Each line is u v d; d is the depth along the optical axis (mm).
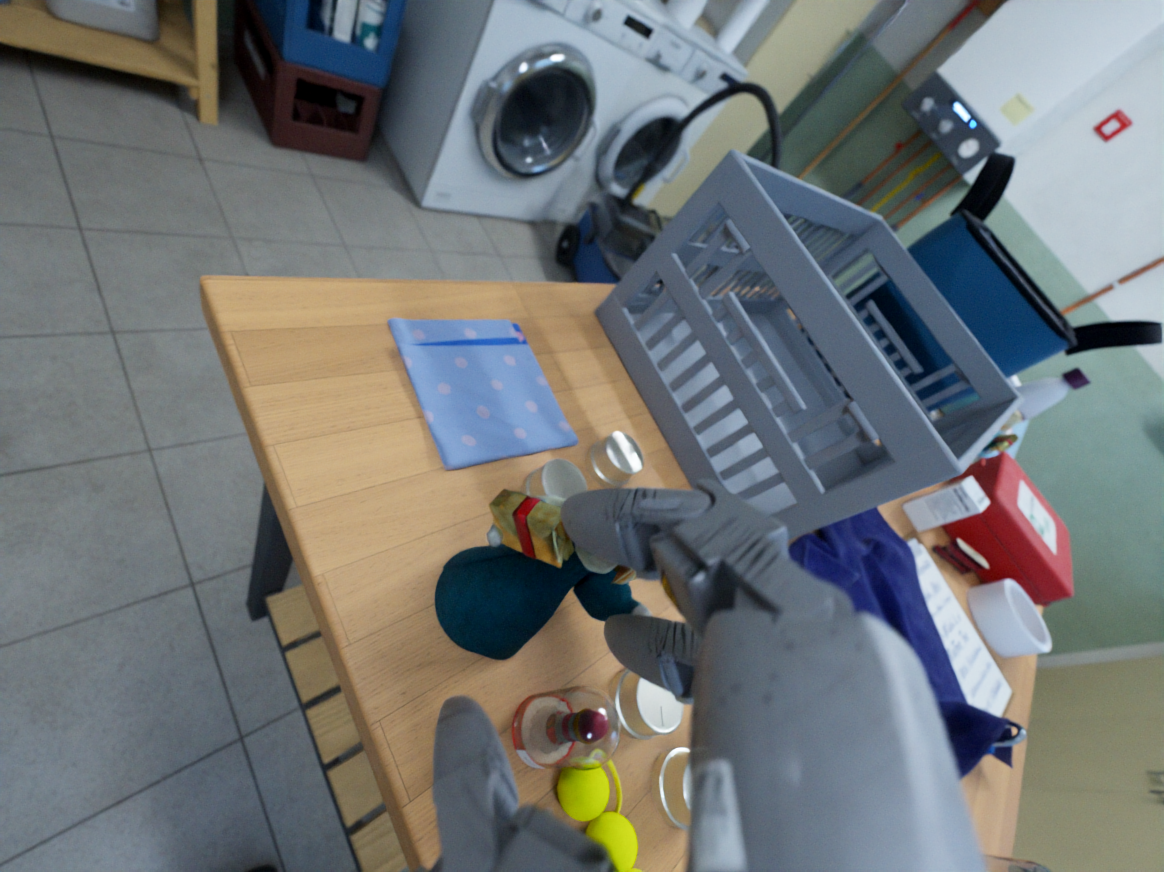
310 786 868
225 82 1546
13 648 754
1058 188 2047
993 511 722
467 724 127
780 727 70
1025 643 645
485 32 1328
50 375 943
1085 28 1697
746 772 68
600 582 226
